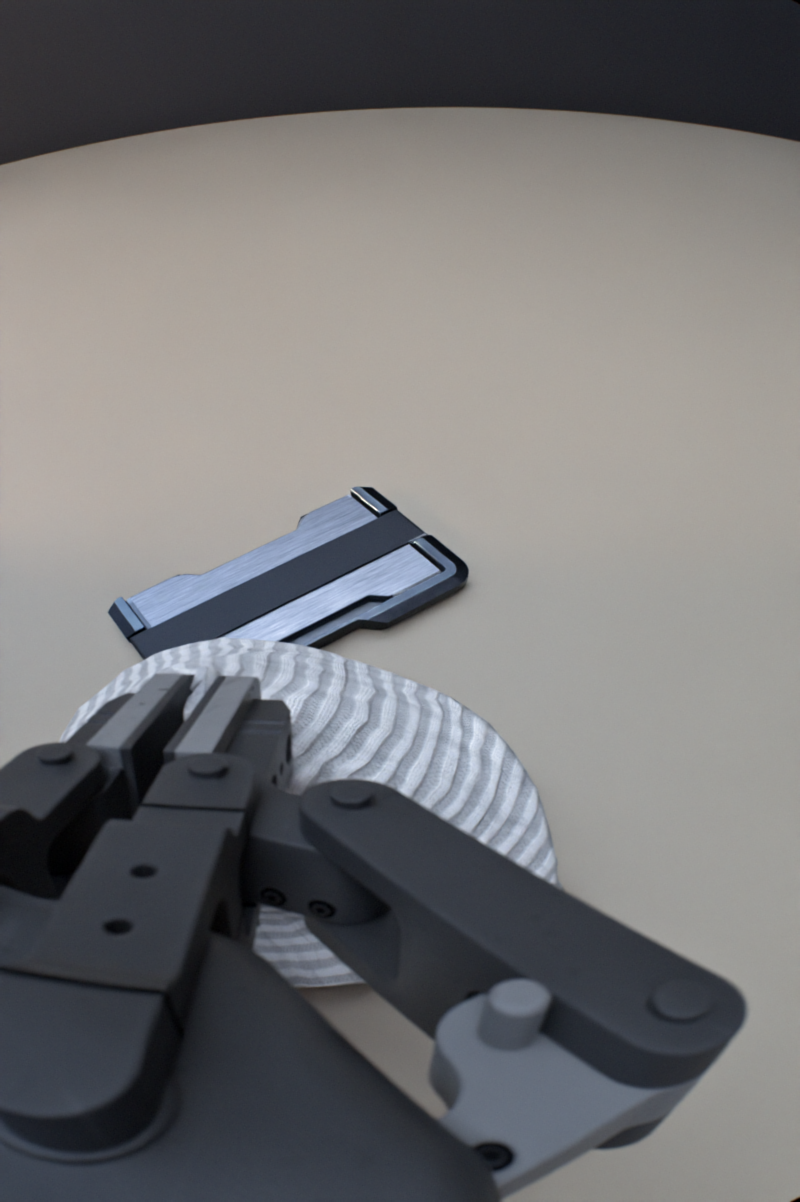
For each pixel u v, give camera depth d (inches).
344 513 9.86
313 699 5.79
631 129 24.68
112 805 3.76
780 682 8.06
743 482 10.15
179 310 14.10
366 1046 5.90
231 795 3.34
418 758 5.81
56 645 9.10
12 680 8.81
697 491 10.07
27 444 11.69
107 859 2.45
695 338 12.65
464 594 9.19
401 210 17.09
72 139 26.37
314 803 3.27
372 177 19.18
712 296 13.79
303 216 17.13
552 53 23.52
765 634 8.50
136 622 8.88
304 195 18.31
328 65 24.26
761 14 19.02
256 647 7.65
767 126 26.38
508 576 9.32
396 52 23.68
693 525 9.67
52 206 20.31
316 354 12.62
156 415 11.83
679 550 9.41
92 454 11.34
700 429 10.92
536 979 2.00
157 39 21.67
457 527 9.87
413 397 11.66
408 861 2.78
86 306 14.71
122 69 23.00
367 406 11.57
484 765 6.06
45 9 18.67
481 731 6.40
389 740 5.80
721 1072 5.22
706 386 11.65
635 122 25.90
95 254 16.71
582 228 16.13
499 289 13.91
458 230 16.04
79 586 9.67
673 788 7.40
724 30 20.62
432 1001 2.54
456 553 9.60
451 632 8.86
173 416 11.77
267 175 19.97
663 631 8.65
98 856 2.46
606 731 7.91
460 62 24.28
